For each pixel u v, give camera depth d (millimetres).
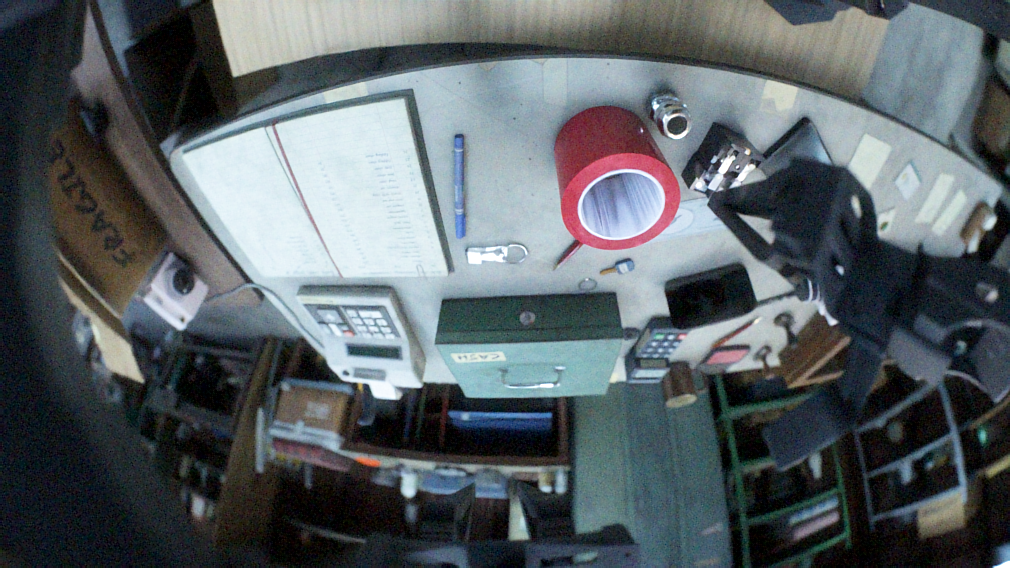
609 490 1696
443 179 405
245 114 320
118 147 304
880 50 563
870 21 228
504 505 2153
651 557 1413
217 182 379
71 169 228
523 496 220
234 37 337
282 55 380
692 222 435
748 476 1857
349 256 497
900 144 260
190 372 2614
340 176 382
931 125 658
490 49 881
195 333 2572
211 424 1881
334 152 355
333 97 315
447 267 518
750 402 2027
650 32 362
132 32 554
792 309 592
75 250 259
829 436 101
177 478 2036
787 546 1562
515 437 2182
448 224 463
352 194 405
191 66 682
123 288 371
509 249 497
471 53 891
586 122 310
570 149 307
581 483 1744
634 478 1719
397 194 405
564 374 613
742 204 183
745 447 2155
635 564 137
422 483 1863
